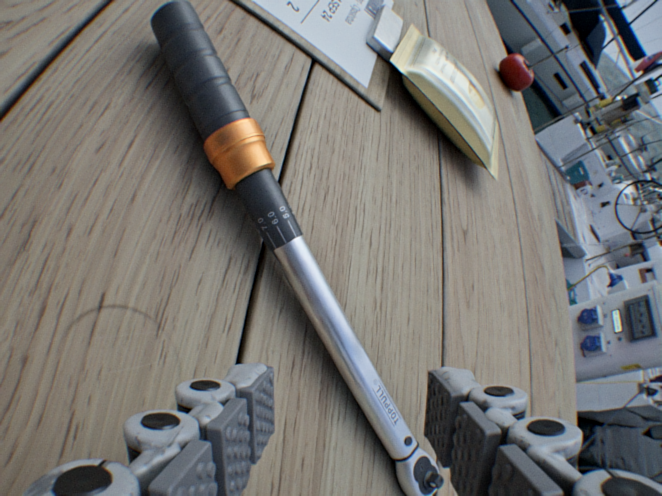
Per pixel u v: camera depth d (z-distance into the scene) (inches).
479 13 28.27
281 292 7.28
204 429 2.68
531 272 15.21
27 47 5.22
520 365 12.28
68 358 4.53
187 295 6.08
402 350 8.82
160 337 5.57
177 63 6.35
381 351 8.40
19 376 3.99
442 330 10.19
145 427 2.33
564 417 13.76
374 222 9.64
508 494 2.01
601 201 188.59
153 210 6.14
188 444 2.26
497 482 2.21
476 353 10.72
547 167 146.44
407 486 7.12
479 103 13.16
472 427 2.84
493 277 12.77
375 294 8.84
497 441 2.56
